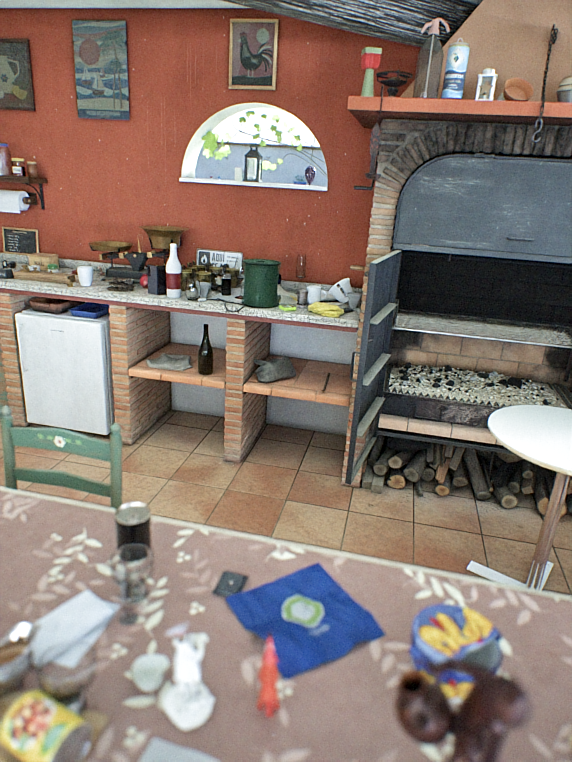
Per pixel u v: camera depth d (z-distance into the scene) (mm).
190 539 1278
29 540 1248
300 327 3418
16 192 3444
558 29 2357
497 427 2055
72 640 974
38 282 3137
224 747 823
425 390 2810
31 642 880
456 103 2189
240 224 3298
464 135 2308
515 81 2246
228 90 3063
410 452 3087
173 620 1050
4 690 871
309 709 890
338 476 3090
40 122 3366
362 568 1215
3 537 1253
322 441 3492
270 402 3638
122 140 3289
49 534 1272
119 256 3270
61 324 3117
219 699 898
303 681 939
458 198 2371
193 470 3057
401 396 2801
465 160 2317
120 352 3094
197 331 3586
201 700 868
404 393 2806
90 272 3090
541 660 1011
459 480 2973
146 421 3451
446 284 3031
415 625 955
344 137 3009
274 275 2829
